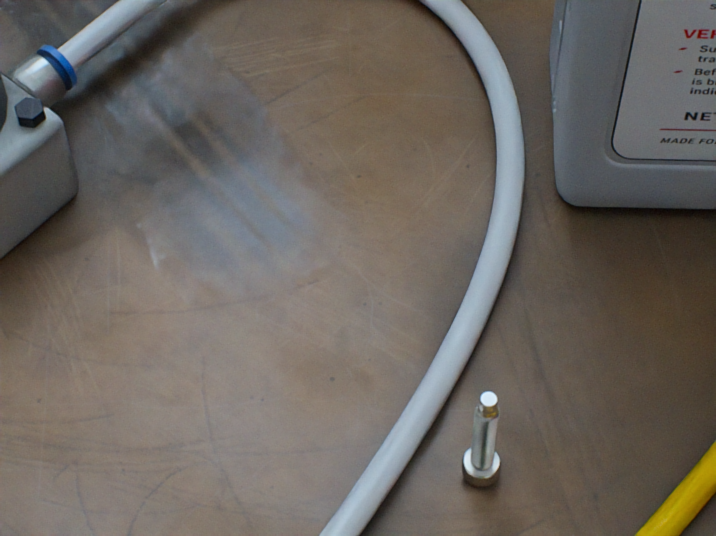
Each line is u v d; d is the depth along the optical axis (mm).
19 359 432
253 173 464
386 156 468
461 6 489
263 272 447
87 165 467
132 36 494
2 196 431
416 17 497
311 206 459
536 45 491
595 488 411
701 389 426
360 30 494
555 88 454
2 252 446
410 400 419
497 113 468
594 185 441
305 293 443
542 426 420
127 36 494
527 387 427
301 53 489
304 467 414
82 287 444
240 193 461
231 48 491
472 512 407
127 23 480
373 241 452
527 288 443
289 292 443
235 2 501
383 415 422
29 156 430
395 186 462
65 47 471
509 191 451
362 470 414
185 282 445
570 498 409
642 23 388
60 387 427
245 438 419
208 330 437
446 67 486
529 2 500
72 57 470
